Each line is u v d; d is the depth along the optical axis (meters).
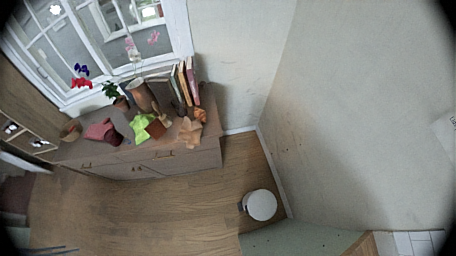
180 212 0.999
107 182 1.072
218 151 0.779
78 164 0.505
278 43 0.659
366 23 0.195
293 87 0.716
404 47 0.116
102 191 0.994
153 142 0.523
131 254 0.666
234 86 0.913
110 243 0.674
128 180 1.005
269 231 0.782
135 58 0.327
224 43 0.611
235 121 1.339
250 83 0.921
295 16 0.490
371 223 0.242
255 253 0.501
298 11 0.454
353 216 0.338
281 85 0.844
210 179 1.216
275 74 0.885
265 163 1.327
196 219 0.971
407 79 0.137
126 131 0.555
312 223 0.620
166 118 0.558
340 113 0.421
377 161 0.264
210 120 0.606
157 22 1.533
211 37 0.565
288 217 0.955
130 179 1.008
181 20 0.442
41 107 0.335
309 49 0.497
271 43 0.655
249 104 1.143
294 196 0.868
